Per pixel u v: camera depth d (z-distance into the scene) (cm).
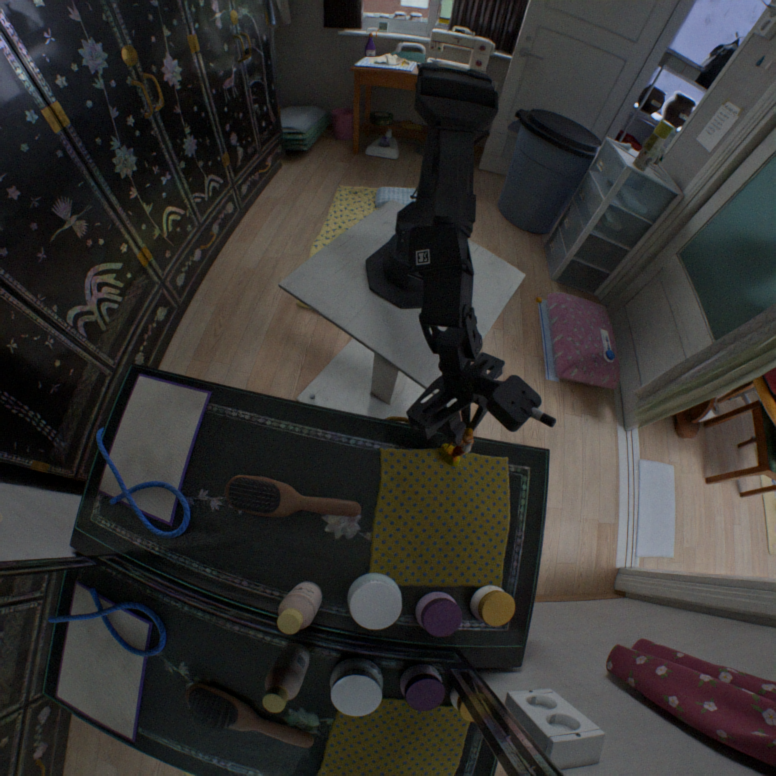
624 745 18.3
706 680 20.0
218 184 132.9
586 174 127.8
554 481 124.3
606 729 21.6
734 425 142.2
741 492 122.5
